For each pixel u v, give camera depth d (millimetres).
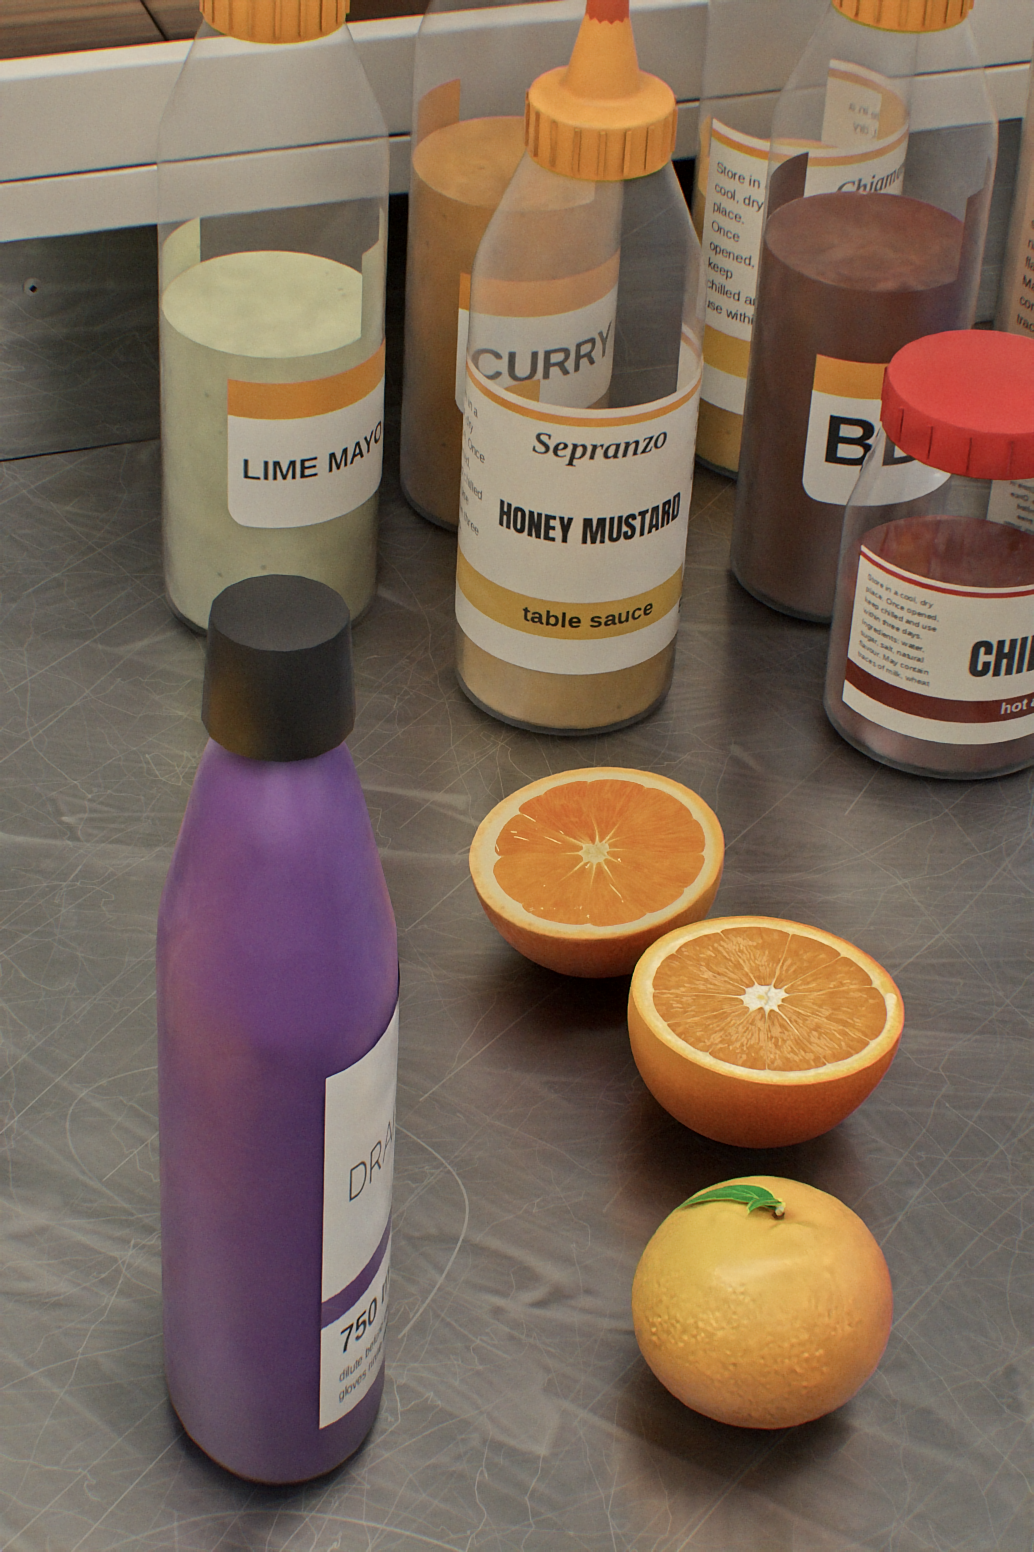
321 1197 817
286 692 759
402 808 1110
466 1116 994
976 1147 993
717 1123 961
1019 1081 1017
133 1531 864
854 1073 953
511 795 1057
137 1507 871
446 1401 905
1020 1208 973
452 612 1202
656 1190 972
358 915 789
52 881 1072
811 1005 976
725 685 1173
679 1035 960
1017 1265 955
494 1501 878
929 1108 1005
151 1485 877
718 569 1231
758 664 1184
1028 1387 918
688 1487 884
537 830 1044
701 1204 892
